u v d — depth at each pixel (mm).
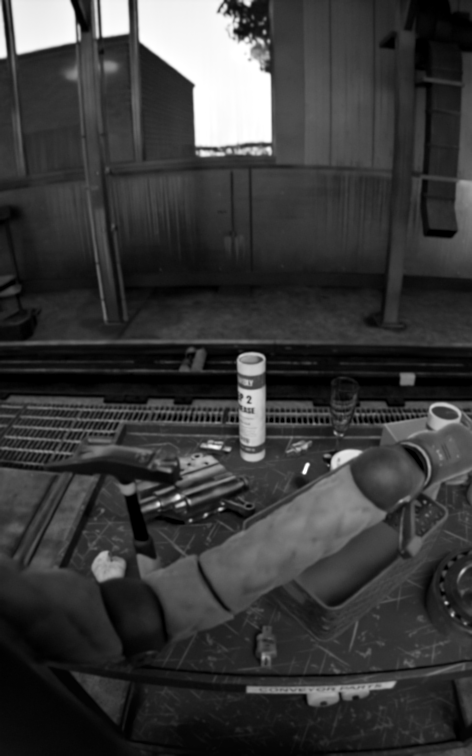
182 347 2943
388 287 3339
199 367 2650
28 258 4432
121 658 334
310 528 400
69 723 100
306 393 2526
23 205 4132
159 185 4019
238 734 825
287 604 599
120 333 3432
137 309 3906
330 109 3575
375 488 410
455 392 2493
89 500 790
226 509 807
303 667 525
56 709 103
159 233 4264
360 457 437
